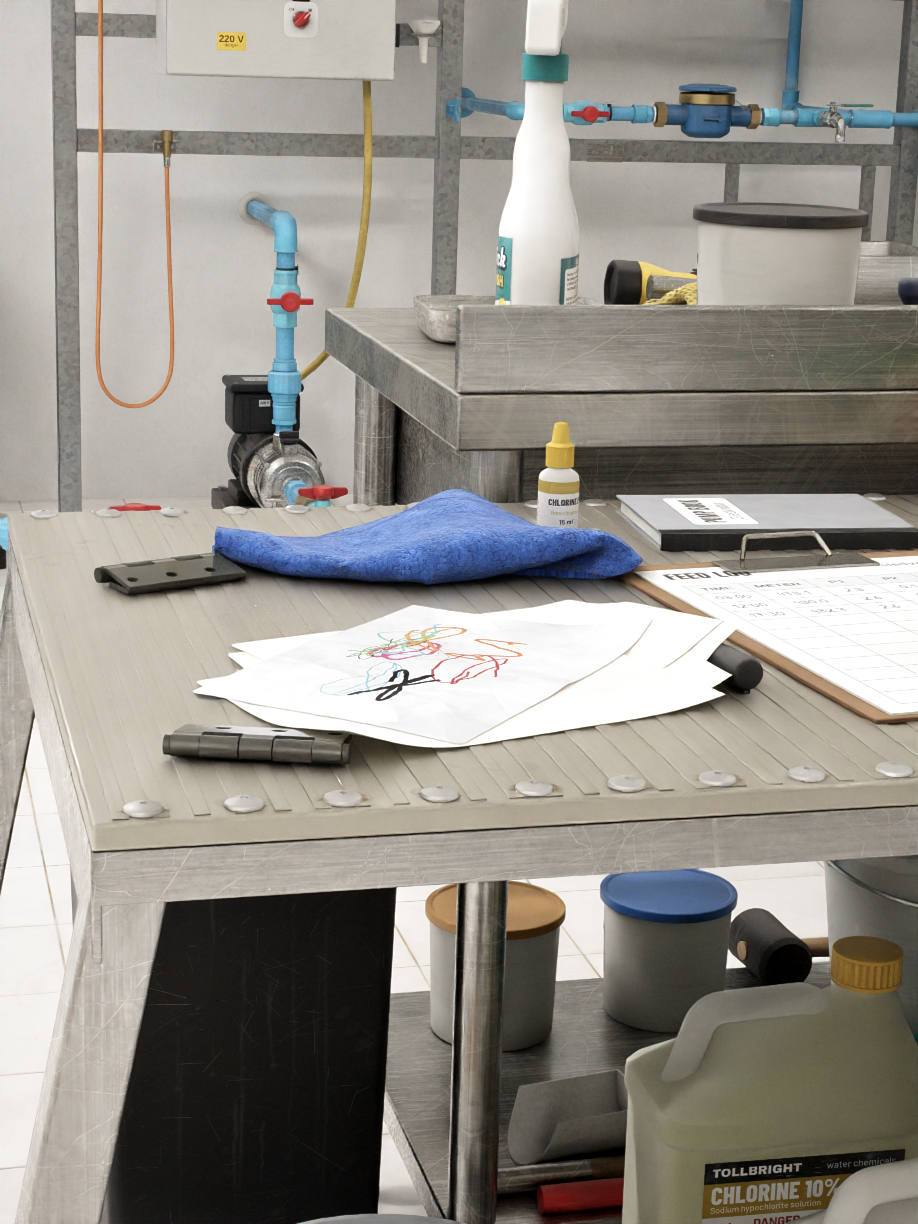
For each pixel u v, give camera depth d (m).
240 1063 1.684
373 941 1.683
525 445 1.583
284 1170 1.717
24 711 1.475
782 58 4.749
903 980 2.045
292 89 4.519
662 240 4.783
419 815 0.944
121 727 1.037
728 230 1.648
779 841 0.988
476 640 1.190
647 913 2.078
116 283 4.529
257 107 4.511
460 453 1.804
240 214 4.549
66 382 4.155
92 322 4.536
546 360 1.571
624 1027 2.121
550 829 0.960
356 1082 1.711
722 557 1.411
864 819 0.996
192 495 4.672
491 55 4.599
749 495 1.547
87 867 0.935
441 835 0.949
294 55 3.951
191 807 0.932
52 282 4.498
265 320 4.620
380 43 3.982
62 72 4.020
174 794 0.949
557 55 1.613
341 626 1.220
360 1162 1.731
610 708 1.083
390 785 0.966
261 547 1.317
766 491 1.712
